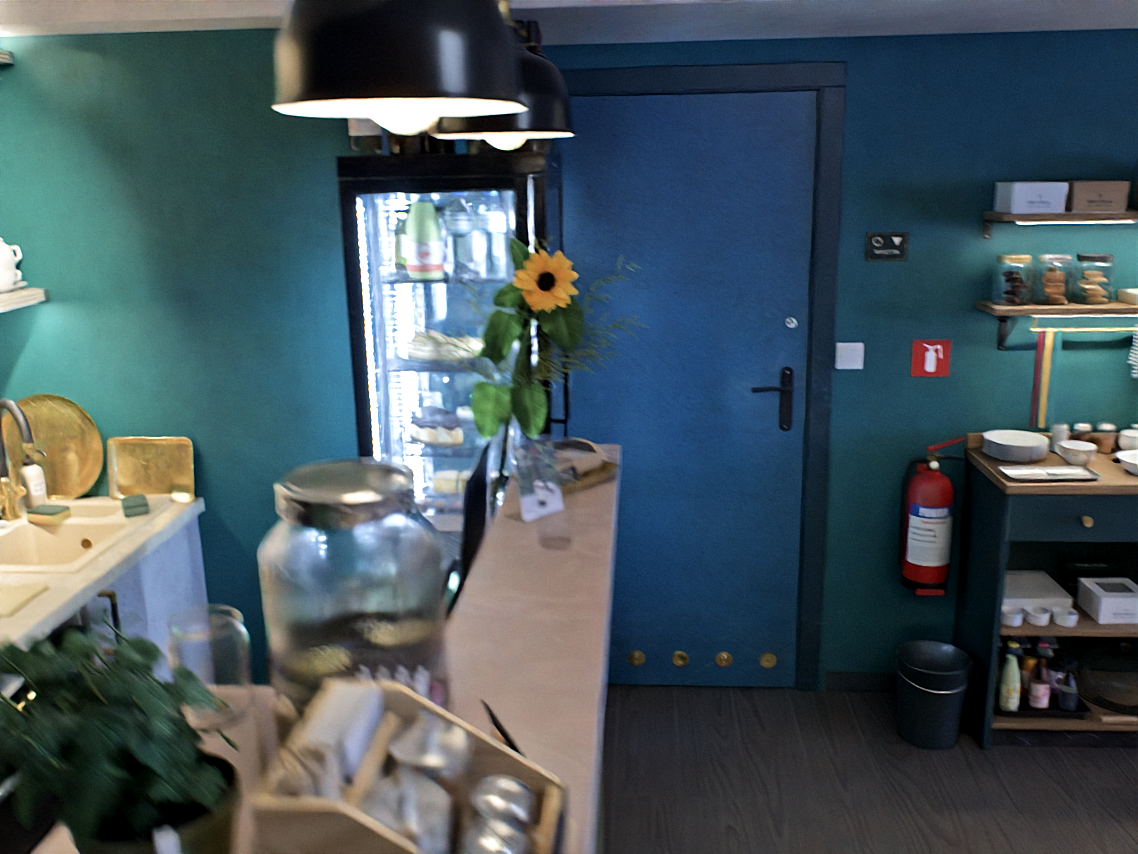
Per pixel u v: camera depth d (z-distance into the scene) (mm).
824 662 3558
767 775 3097
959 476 3359
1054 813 2891
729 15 2562
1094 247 3149
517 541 1797
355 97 885
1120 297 3128
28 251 2813
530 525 1876
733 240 3223
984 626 3173
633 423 3394
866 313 3248
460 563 2018
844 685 3563
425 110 982
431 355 2498
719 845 2784
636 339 3323
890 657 3536
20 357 2892
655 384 3356
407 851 800
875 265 3209
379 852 802
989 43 3026
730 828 2854
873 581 3471
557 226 2764
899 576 3460
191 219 2759
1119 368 3236
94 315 2846
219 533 2985
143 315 2836
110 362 2877
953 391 3291
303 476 1115
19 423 2603
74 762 769
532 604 1537
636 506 3466
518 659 1366
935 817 2884
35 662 782
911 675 3172
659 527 3479
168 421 2909
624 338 3325
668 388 3356
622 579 3536
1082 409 3276
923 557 3265
